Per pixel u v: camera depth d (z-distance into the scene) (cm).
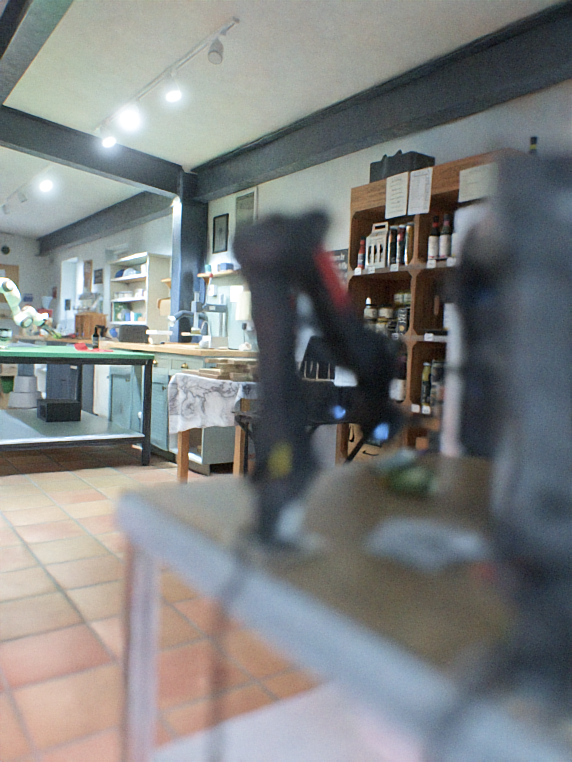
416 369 311.5
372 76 343.4
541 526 48.1
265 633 65.0
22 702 165.5
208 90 387.5
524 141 297.5
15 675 178.3
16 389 781.7
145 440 469.2
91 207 737.8
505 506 50.2
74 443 440.4
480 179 274.1
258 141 451.5
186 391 386.8
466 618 61.0
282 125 425.8
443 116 320.7
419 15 283.0
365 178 389.6
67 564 264.8
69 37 345.1
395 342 98.2
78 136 493.9
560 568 48.2
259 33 315.5
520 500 48.5
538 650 46.4
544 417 50.2
